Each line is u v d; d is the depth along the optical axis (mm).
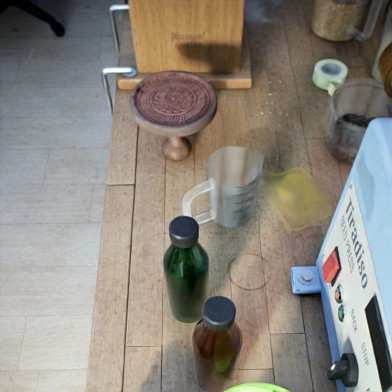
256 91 774
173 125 595
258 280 597
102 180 1784
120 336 555
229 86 770
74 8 2326
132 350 547
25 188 1757
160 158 696
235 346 552
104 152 1855
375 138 385
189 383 529
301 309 580
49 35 2215
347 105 762
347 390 473
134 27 695
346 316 468
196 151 705
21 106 1974
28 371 1410
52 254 1616
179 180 676
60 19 2279
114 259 608
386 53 525
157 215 644
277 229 637
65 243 1639
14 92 2015
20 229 1665
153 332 559
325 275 510
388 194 361
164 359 542
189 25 695
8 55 2136
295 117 745
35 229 1666
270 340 557
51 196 1741
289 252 619
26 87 2033
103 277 594
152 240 624
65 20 2275
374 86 786
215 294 586
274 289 591
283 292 589
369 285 405
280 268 606
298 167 693
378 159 380
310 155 705
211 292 587
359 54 827
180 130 596
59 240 1645
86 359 1433
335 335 512
